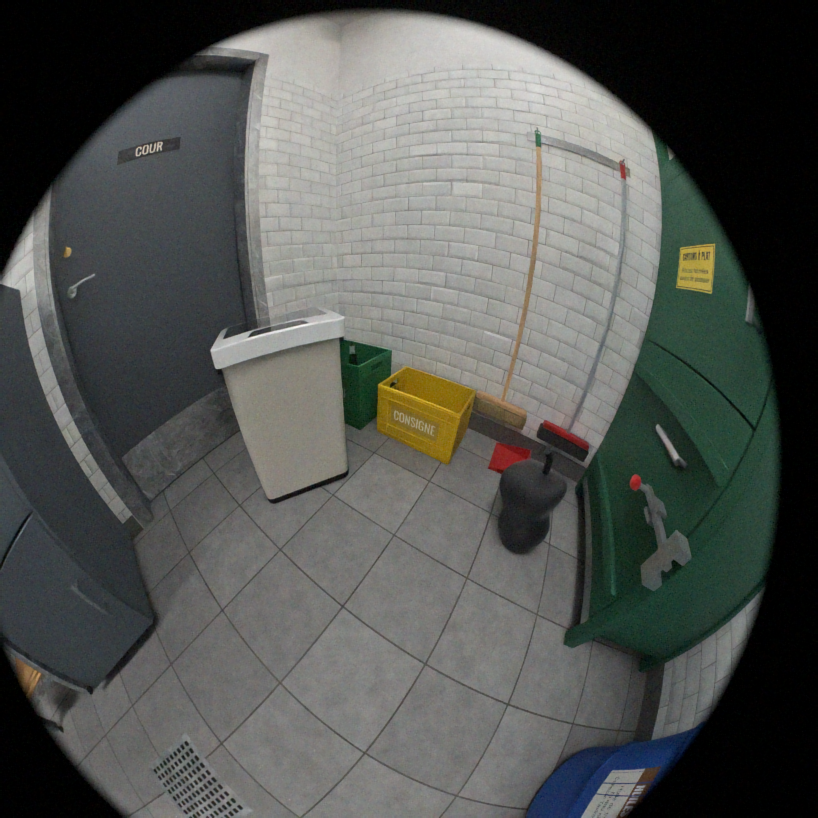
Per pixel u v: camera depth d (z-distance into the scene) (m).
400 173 0.678
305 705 0.429
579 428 0.874
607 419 0.747
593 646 0.436
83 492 0.378
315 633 0.584
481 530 0.834
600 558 0.510
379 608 0.647
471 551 0.775
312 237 0.967
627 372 0.583
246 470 1.046
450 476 1.034
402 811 0.196
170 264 0.541
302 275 1.053
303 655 0.534
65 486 0.269
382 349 1.238
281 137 0.448
